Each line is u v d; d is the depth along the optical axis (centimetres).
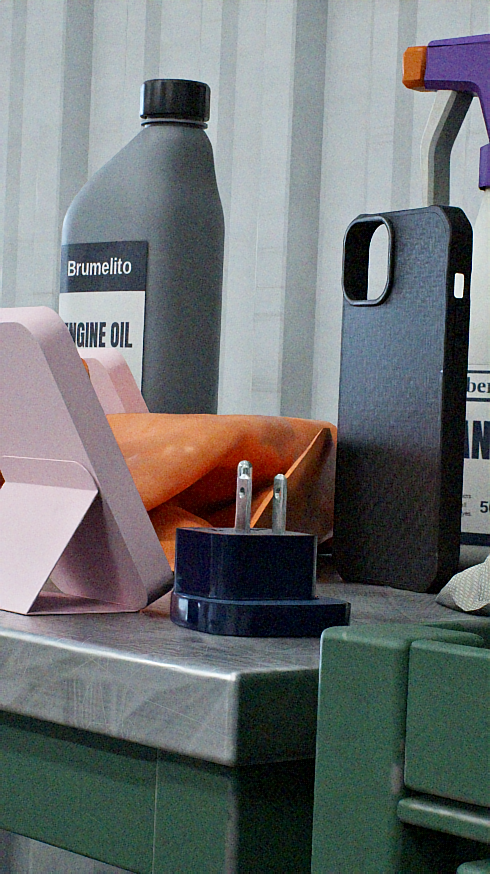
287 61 131.7
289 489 80.5
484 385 87.2
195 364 110.3
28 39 158.7
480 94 89.5
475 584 69.9
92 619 62.3
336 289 130.5
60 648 56.6
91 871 149.4
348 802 47.5
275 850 53.2
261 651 55.5
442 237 76.7
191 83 110.1
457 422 76.7
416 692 46.0
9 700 58.5
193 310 110.0
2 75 160.2
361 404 81.3
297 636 59.8
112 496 64.1
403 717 46.3
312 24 131.5
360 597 74.2
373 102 127.3
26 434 66.2
